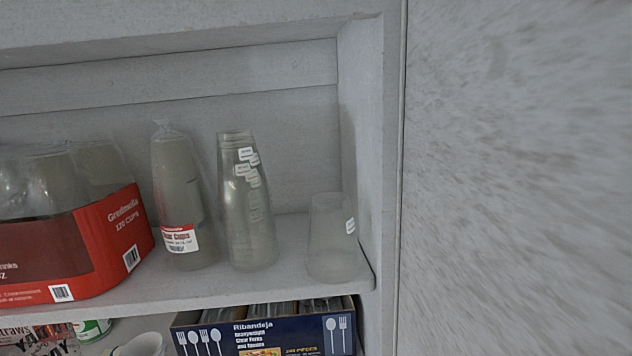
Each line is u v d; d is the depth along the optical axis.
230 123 0.577
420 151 0.259
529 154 0.138
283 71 0.530
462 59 0.183
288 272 0.418
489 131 0.165
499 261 0.167
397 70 0.275
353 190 0.495
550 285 0.133
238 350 0.520
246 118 0.575
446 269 0.232
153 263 0.482
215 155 0.598
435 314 0.260
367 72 0.336
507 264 0.161
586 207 0.113
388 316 0.377
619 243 0.102
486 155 0.169
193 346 0.513
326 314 0.499
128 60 0.515
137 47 0.451
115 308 0.383
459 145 0.196
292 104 0.569
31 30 0.254
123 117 0.566
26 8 0.248
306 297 0.387
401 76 0.274
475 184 0.183
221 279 0.417
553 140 0.125
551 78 0.123
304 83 0.539
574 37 0.111
